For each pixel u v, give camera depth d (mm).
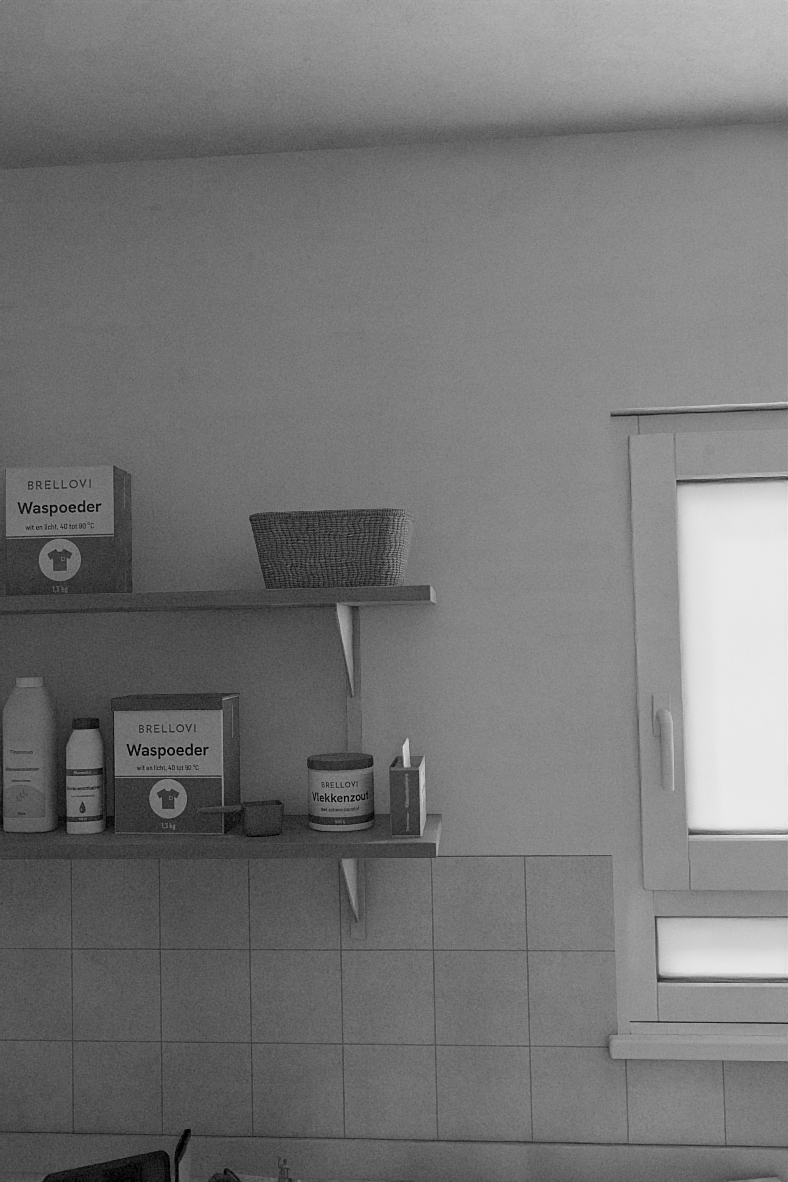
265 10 1326
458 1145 1611
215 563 1699
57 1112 1674
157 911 1674
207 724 1512
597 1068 1606
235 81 1495
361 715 1664
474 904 1632
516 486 1662
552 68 1479
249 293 1713
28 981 1688
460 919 1633
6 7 1308
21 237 1750
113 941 1678
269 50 1417
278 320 1707
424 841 1425
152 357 1722
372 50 1423
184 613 1699
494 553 1661
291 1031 1648
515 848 1638
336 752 1669
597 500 1650
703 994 1648
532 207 1679
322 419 1694
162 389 1719
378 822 1574
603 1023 1608
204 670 1693
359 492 1683
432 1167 1613
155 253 1729
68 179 1748
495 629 1655
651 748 1652
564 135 1679
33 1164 1666
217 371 1712
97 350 1731
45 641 1717
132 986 1673
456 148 1694
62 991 1682
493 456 1667
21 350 1742
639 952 1659
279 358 1704
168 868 1676
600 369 1659
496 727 1649
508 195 1683
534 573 1654
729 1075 1589
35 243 1748
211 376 1712
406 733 1660
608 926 1613
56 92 1514
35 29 1357
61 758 1707
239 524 1698
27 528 1555
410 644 1666
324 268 1704
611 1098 1602
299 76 1485
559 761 1638
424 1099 1626
